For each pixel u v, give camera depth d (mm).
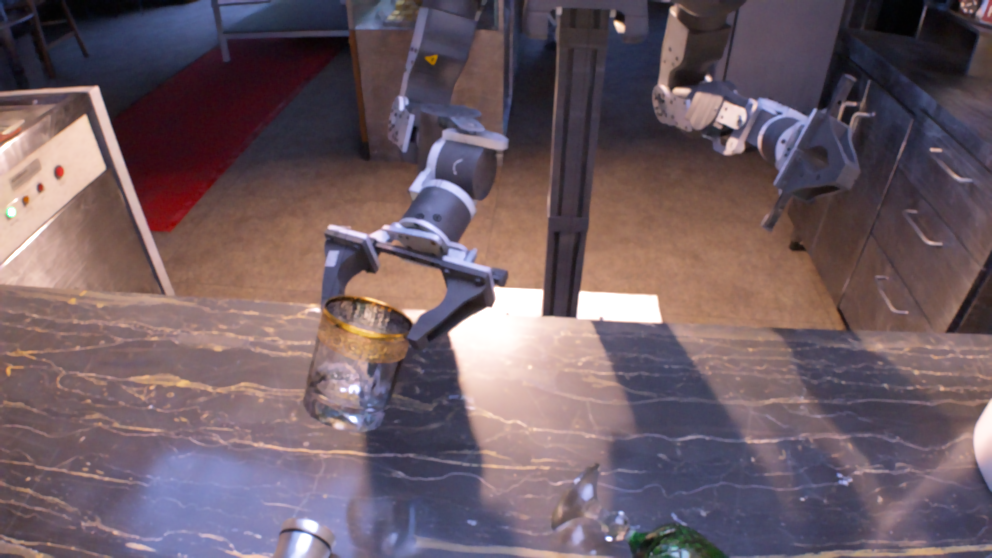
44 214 1197
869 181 1547
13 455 552
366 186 2579
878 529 498
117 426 591
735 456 571
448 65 731
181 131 3070
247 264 2136
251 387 641
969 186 1113
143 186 2599
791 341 699
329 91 3486
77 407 608
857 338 702
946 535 486
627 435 595
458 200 540
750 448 578
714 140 727
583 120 796
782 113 636
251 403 623
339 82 3605
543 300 998
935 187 1238
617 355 684
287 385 644
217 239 2264
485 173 586
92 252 1363
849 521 507
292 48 4187
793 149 562
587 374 661
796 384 645
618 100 3378
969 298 1118
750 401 627
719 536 504
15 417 592
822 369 662
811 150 554
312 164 2745
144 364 664
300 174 2670
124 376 648
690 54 757
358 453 576
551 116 3179
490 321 729
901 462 555
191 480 545
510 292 1277
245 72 3797
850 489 535
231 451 574
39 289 771
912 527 496
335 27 3803
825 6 2758
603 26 716
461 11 698
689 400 630
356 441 588
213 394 631
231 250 2205
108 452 564
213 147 2901
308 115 3203
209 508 522
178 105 3373
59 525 495
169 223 2349
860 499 525
